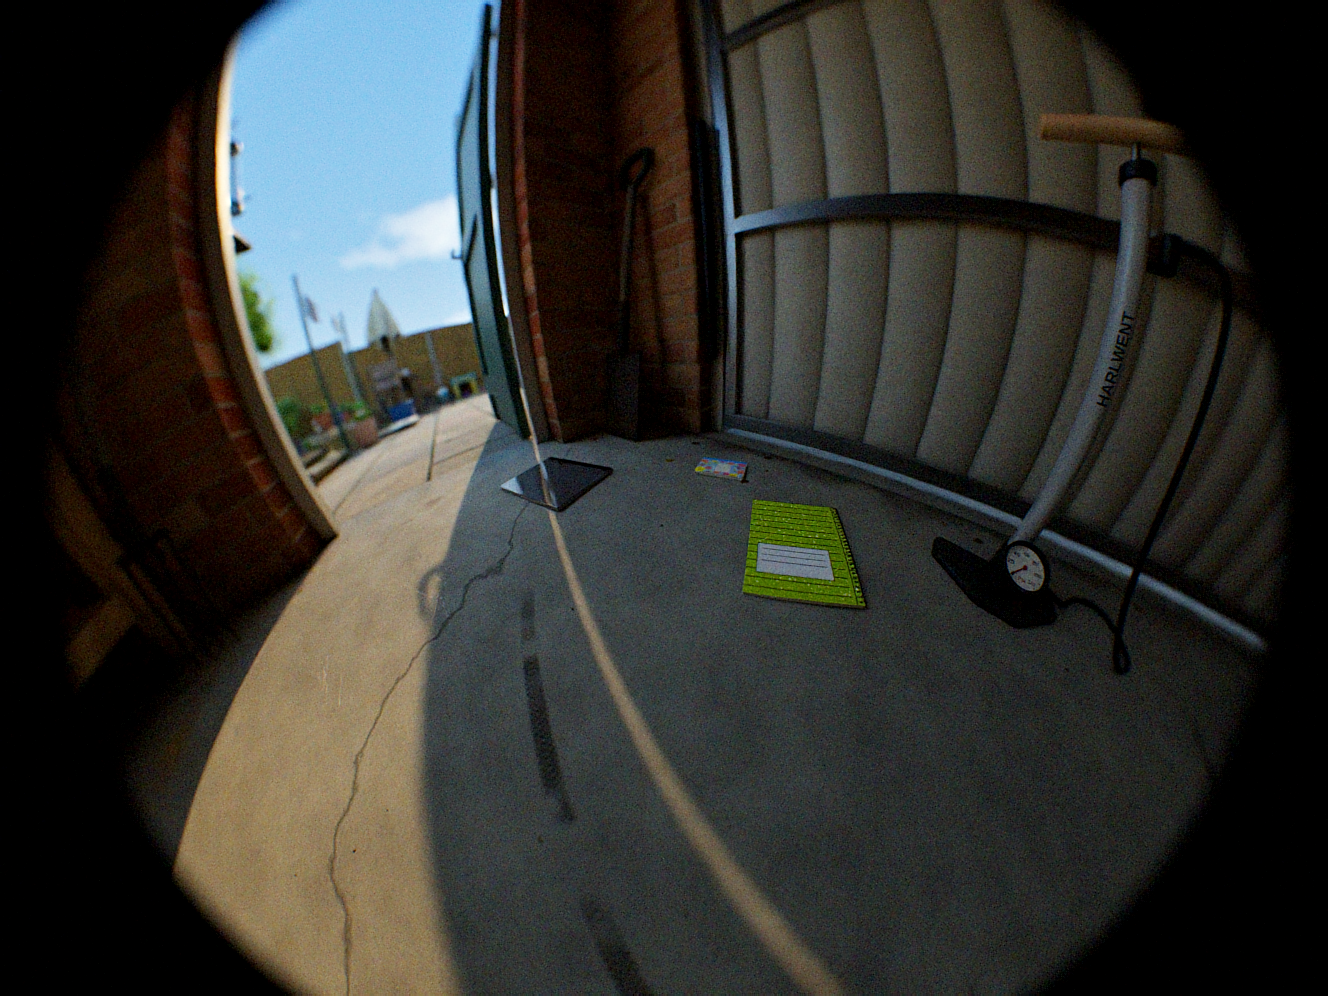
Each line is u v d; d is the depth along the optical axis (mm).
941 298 285
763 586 303
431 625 250
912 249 274
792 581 302
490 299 630
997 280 186
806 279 462
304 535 310
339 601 247
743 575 329
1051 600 142
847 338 469
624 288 630
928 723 124
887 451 501
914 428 442
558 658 236
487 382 1169
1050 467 220
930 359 357
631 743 164
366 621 230
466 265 849
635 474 605
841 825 83
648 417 970
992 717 96
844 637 229
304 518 328
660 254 601
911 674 170
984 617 186
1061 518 205
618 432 845
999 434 296
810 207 343
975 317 252
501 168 368
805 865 65
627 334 699
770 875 64
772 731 163
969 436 350
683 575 338
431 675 192
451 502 544
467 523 461
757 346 640
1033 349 186
